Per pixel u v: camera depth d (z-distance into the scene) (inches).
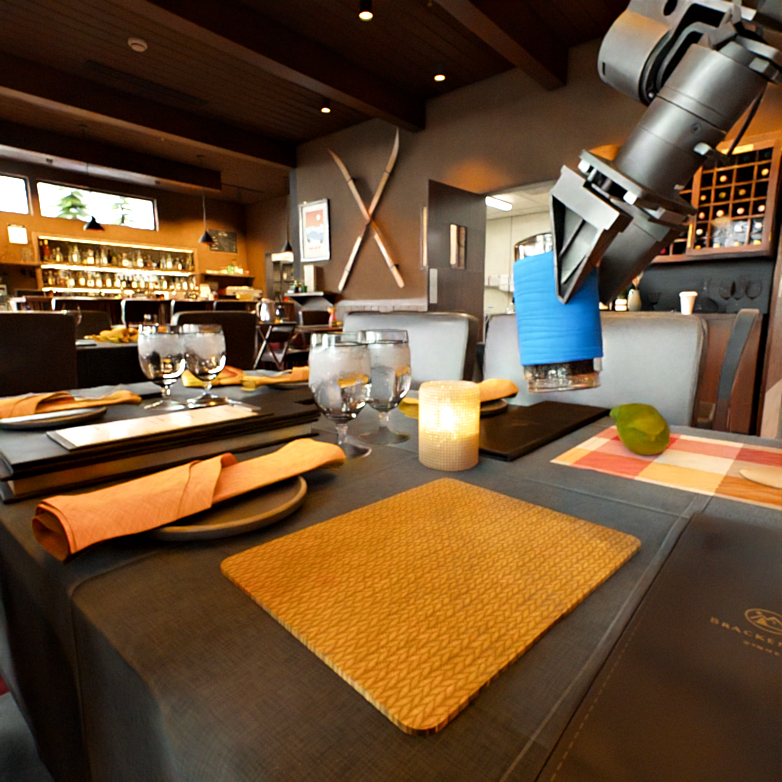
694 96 14.29
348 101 174.98
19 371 77.90
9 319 75.11
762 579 12.89
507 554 14.79
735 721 8.52
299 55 153.55
